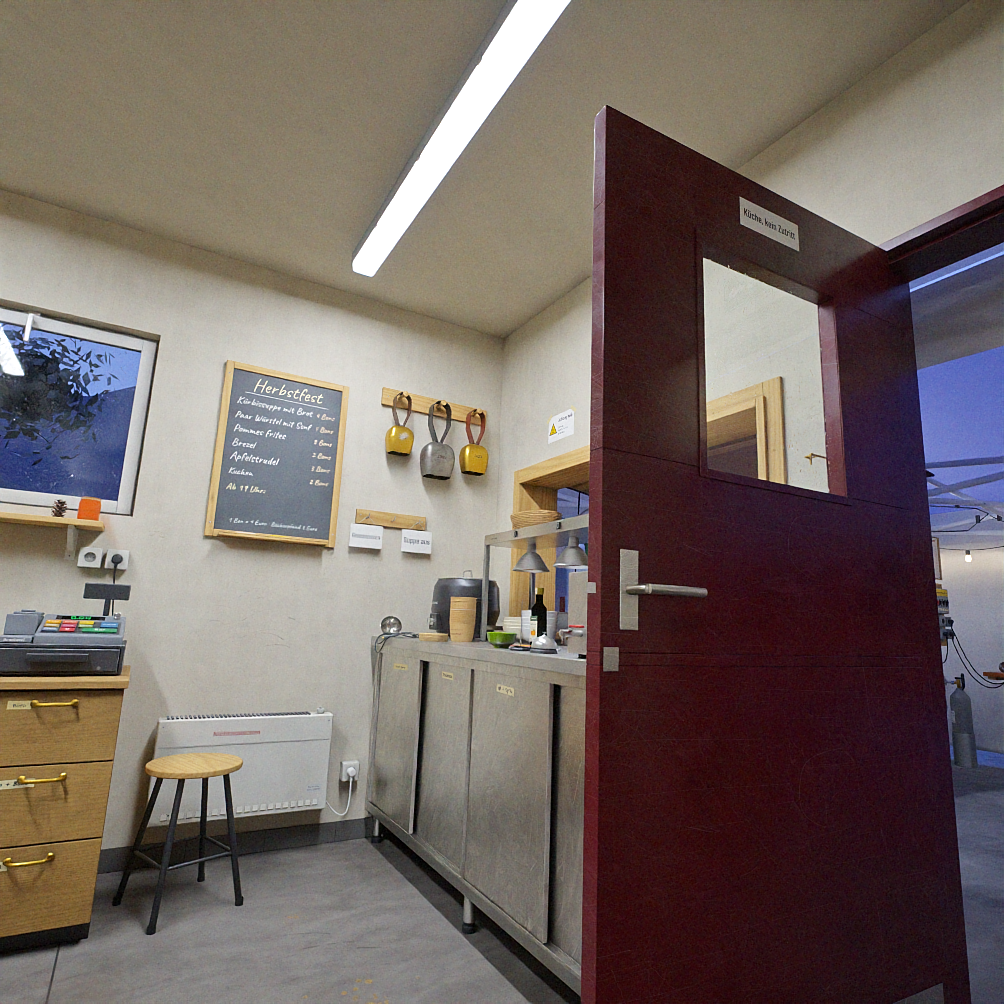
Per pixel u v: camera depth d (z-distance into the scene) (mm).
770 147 2105
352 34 1764
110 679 1959
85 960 1758
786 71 1825
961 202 1556
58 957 1767
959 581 5434
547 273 2930
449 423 3273
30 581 2357
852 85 1862
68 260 2569
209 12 1715
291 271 3000
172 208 2562
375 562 3050
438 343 3404
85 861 1856
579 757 1629
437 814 2283
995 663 5131
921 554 1664
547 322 3227
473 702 2101
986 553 5285
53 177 2402
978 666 5231
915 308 2017
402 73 1884
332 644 2891
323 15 1711
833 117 1907
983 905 2364
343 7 1686
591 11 1670
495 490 3456
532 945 1642
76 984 1644
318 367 3043
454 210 2506
